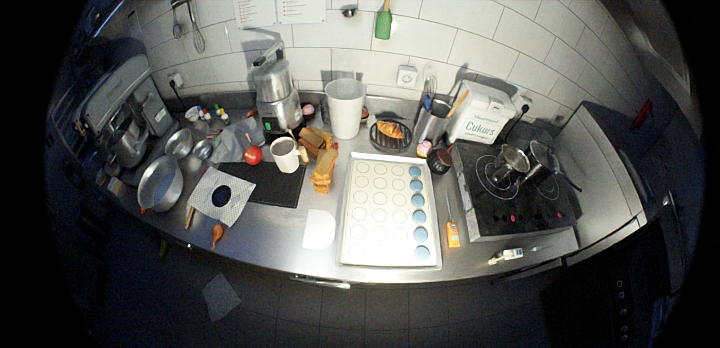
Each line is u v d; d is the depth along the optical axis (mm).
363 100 661
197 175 586
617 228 382
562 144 799
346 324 1029
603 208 489
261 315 960
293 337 913
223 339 758
